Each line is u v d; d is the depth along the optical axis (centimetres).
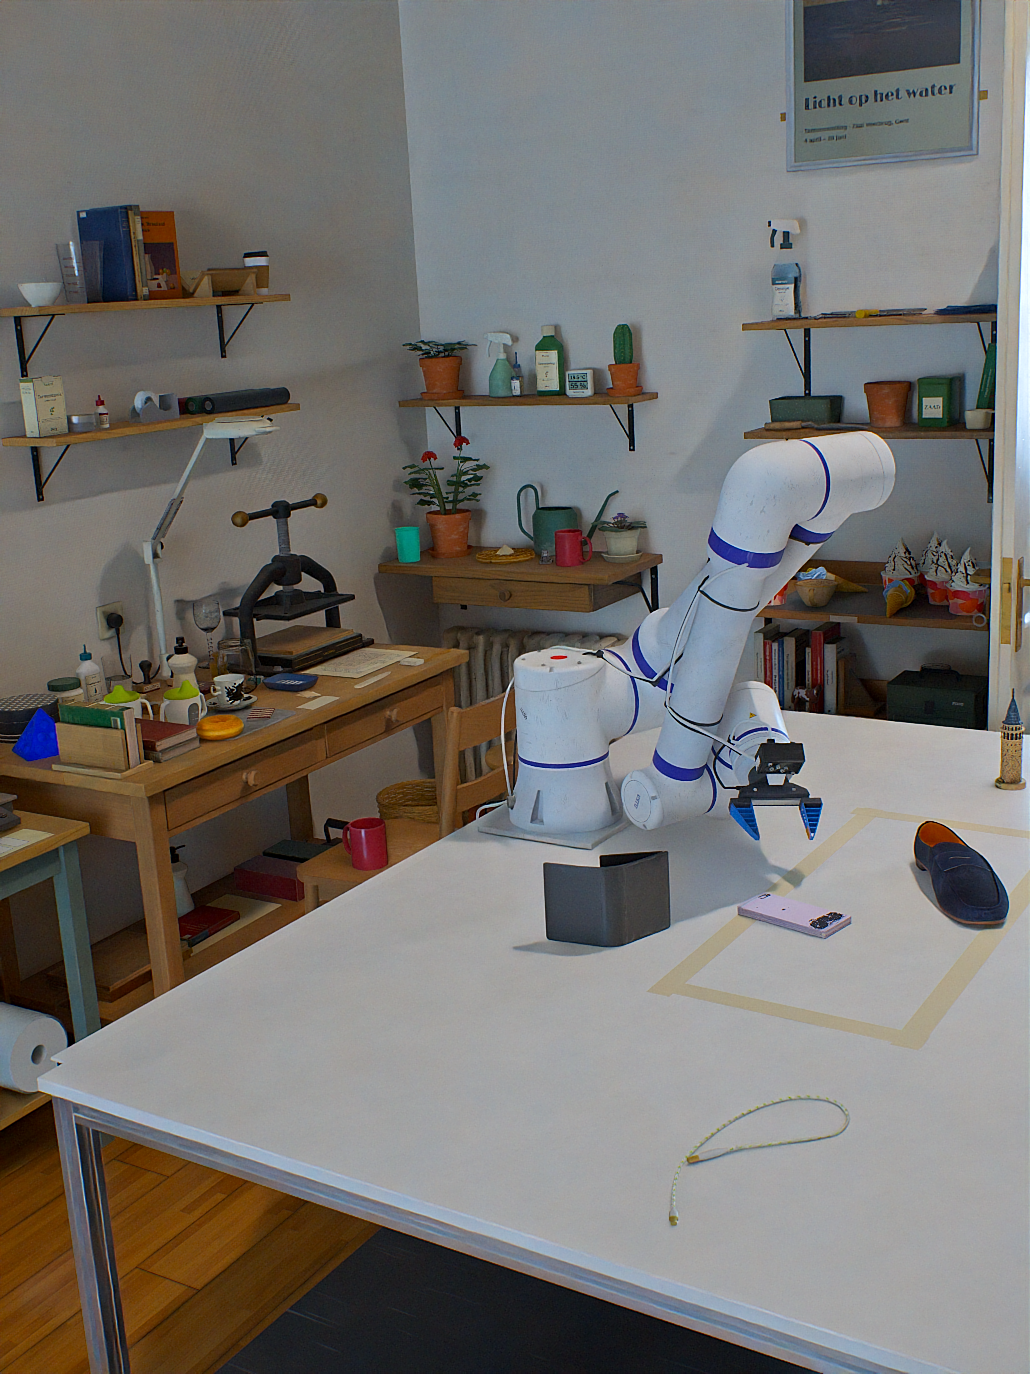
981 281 396.2
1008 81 293.0
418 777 505.1
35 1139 329.3
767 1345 144.1
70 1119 193.1
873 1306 141.8
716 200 426.6
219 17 397.6
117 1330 202.6
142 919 389.7
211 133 398.6
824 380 423.2
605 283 449.4
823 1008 199.6
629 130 434.5
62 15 354.0
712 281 432.8
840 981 206.9
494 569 450.3
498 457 481.9
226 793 332.1
